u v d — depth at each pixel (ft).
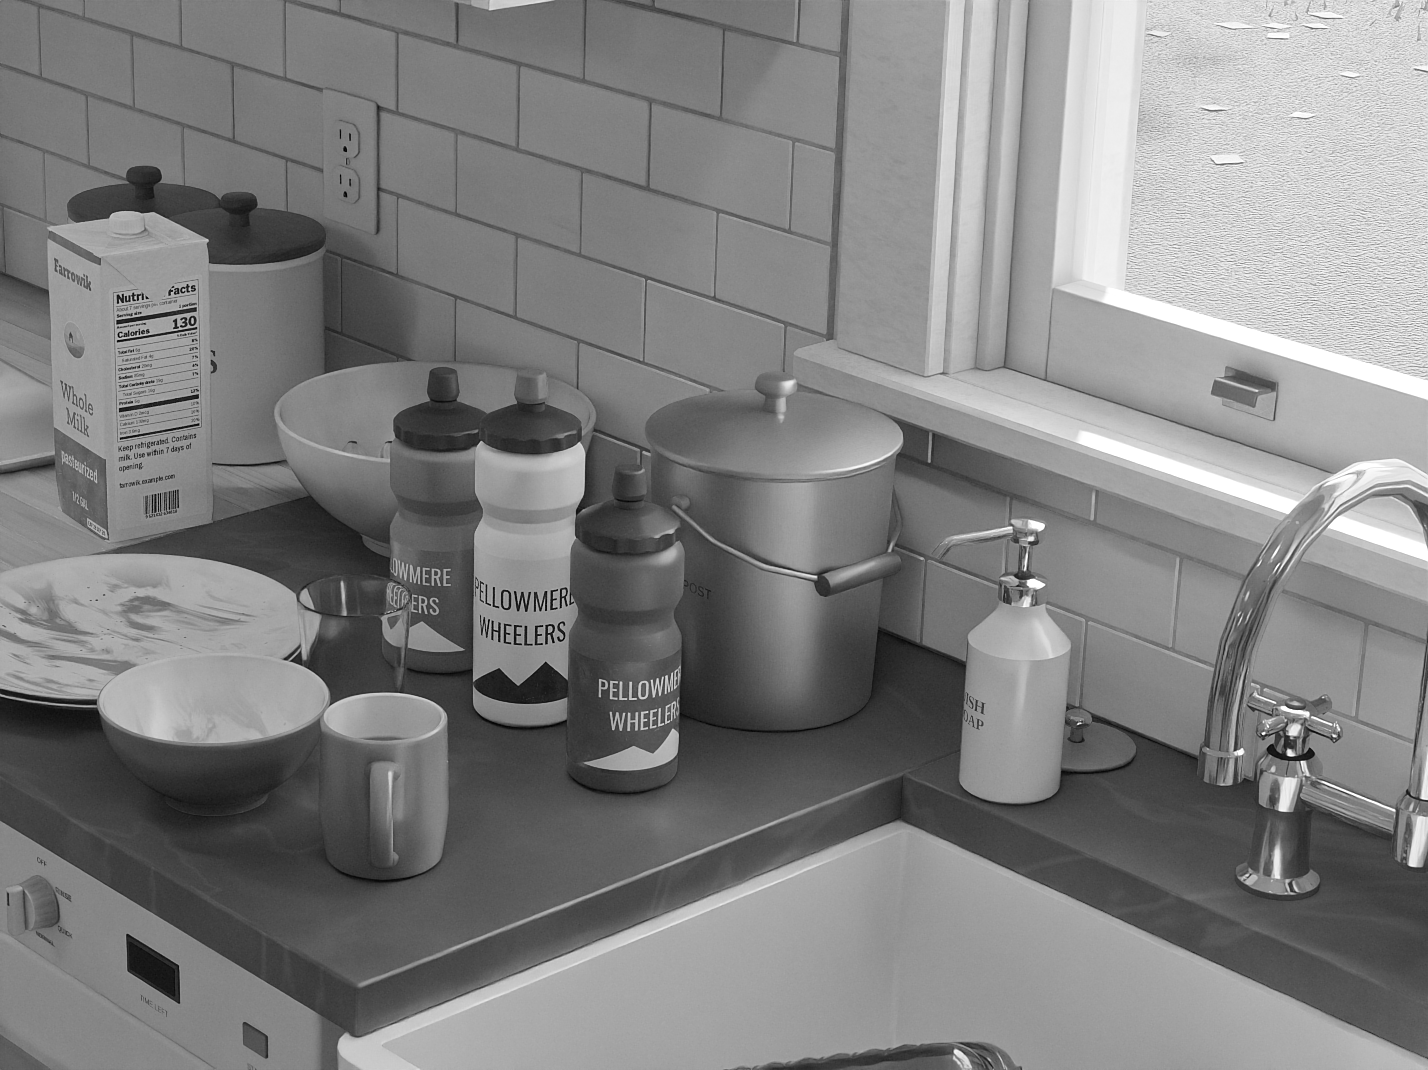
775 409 7.487
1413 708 6.985
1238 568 7.245
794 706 7.503
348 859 6.755
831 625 7.460
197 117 9.704
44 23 10.181
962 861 7.243
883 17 7.594
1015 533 7.061
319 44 9.203
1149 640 7.487
